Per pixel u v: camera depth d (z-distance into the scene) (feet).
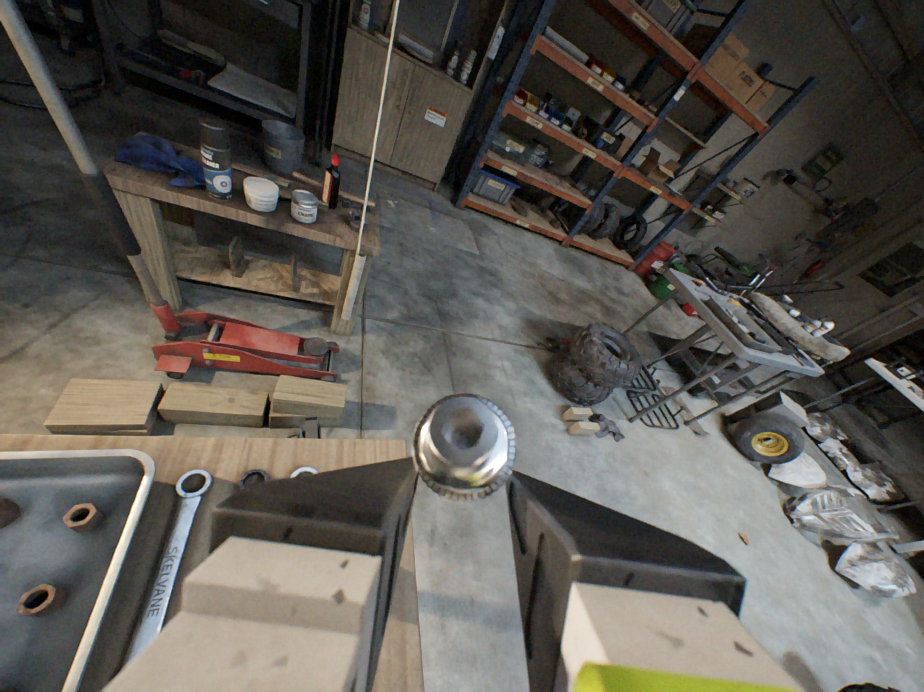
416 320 5.611
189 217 3.779
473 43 7.801
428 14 7.237
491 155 8.567
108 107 5.729
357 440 1.148
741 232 14.840
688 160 11.320
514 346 6.348
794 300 18.953
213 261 3.979
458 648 2.985
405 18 7.250
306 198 3.267
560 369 5.846
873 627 5.588
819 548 6.389
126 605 0.701
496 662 3.039
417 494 3.719
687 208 10.974
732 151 11.637
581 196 10.111
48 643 0.629
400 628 0.871
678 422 7.146
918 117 12.530
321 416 3.498
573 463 5.047
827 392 13.861
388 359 4.799
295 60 7.816
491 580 3.473
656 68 9.004
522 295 7.808
